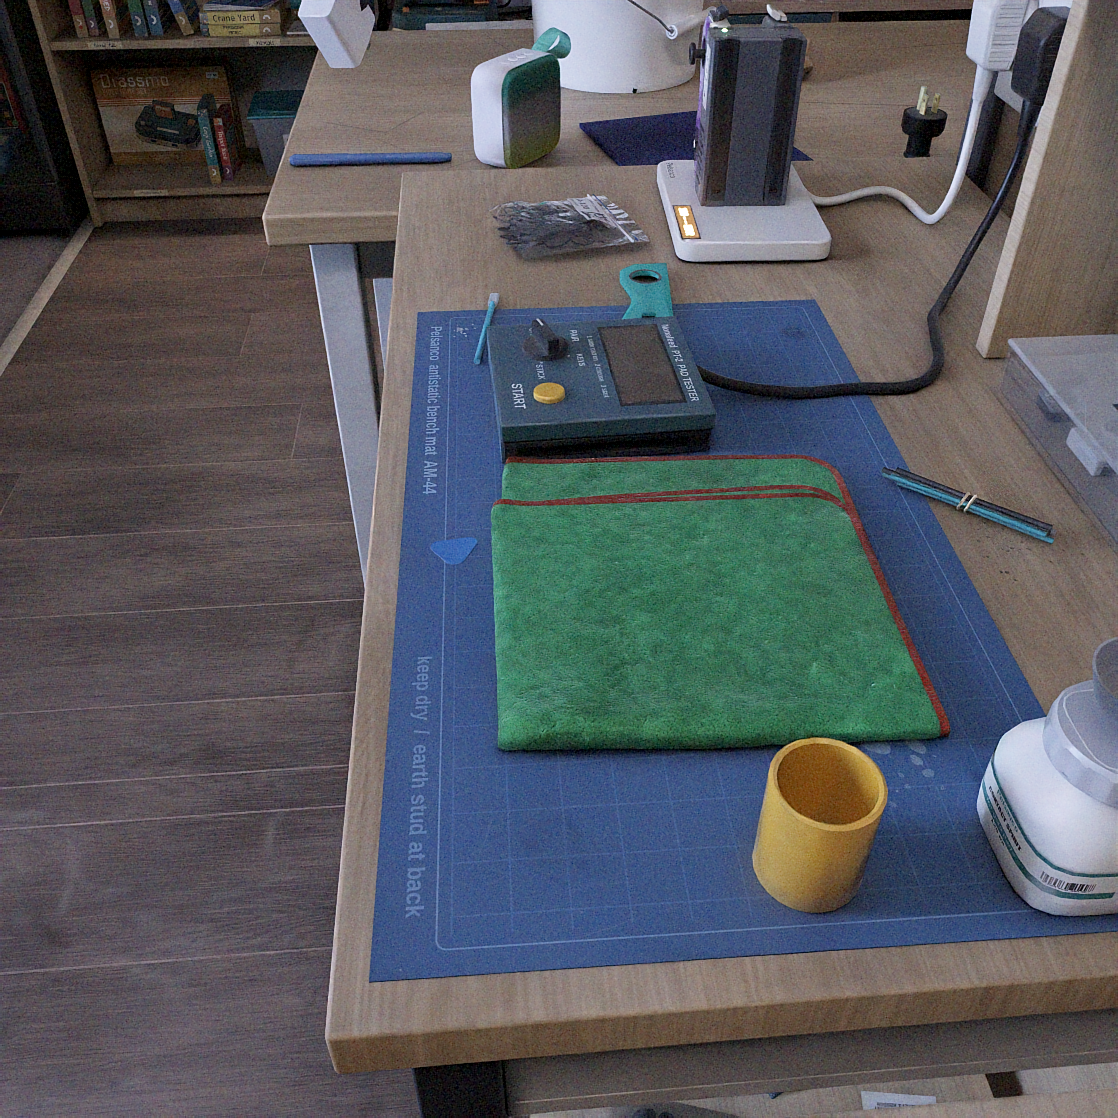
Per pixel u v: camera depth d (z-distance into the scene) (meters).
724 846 0.359
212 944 1.181
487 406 0.573
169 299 2.382
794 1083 0.421
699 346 0.624
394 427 0.558
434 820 0.367
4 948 1.176
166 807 1.322
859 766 0.334
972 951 0.331
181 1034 1.103
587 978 0.323
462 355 0.615
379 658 0.428
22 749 1.392
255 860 1.264
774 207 0.746
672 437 0.532
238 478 1.858
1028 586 0.462
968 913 0.340
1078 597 0.457
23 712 1.442
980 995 0.327
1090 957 0.329
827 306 0.665
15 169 2.606
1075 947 0.332
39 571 1.666
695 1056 0.399
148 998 1.133
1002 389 0.589
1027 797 0.331
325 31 1.045
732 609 0.435
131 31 2.489
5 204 2.556
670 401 0.532
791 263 0.713
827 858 0.320
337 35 1.048
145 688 1.476
